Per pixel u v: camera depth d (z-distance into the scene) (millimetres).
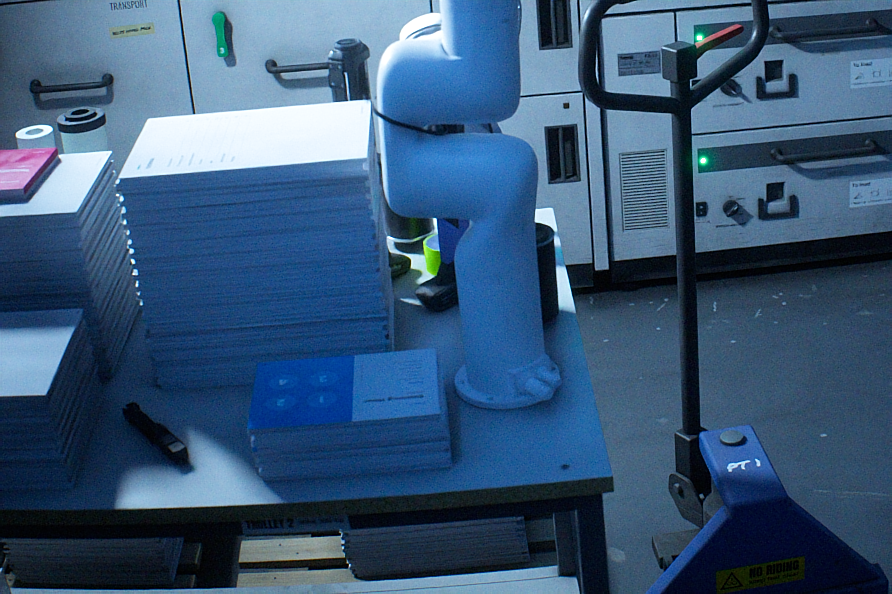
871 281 3769
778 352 3422
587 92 2057
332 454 1438
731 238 3732
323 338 1637
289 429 1419
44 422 1376
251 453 1488
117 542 2299
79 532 1390
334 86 1793
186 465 1461
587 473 1446
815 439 3032
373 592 2254
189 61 3365
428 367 1538
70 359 1482
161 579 2334
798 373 3318
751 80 3609
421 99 1499
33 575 2302
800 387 3254
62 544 2288
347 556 2368
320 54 3410
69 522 1369
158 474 1441
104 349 1655
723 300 3708
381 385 1500
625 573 2599
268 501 1398
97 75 3338
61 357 1446
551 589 2261
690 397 2341
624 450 3028
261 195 1571
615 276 3759
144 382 1639
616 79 3556
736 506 2121
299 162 1569
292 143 1630
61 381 1433
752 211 3718
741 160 3670
